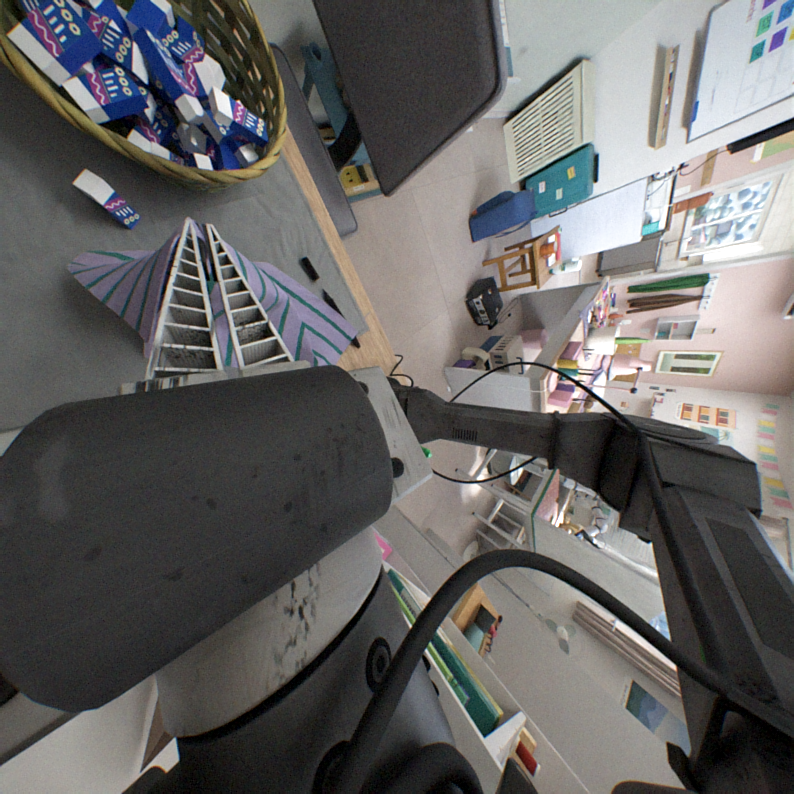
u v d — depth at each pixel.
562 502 2.429
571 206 1.888
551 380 1.099
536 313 2.268
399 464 0.063
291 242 0.310
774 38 0.954
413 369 1.503
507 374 1.276
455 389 1.745
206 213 0.248
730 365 2.833
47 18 0.123
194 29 0.183
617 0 0.944
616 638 1.735
